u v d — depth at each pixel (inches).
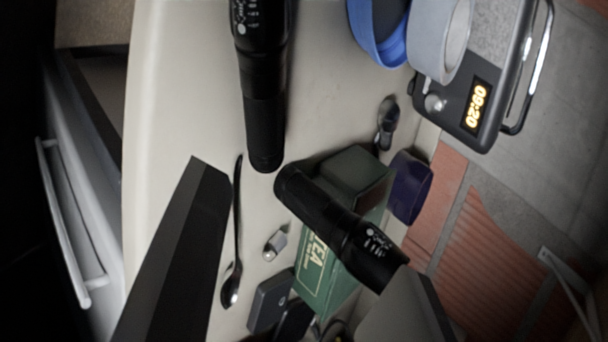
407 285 2.50
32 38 27.82
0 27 23.91
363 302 30.26
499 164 21.71
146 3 7.10
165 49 7.47
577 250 18.43
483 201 23.61
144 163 8.32
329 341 29.24
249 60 8.31
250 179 11.94
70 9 21.84
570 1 16.55
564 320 19.37
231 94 9.73
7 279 33.39
